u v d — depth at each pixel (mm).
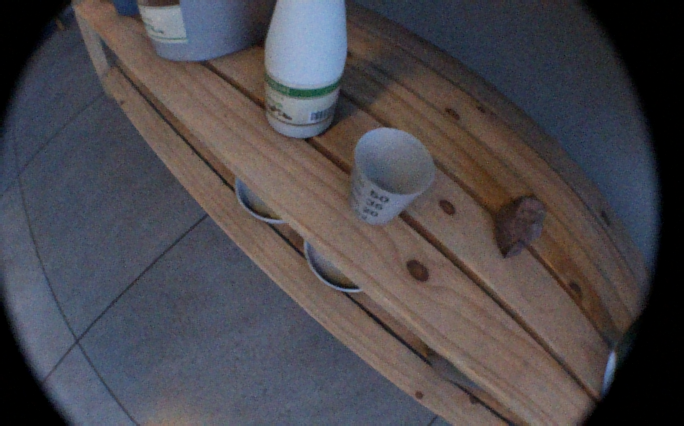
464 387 402
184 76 265
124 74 680
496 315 195
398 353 418
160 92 253
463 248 217
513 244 209
